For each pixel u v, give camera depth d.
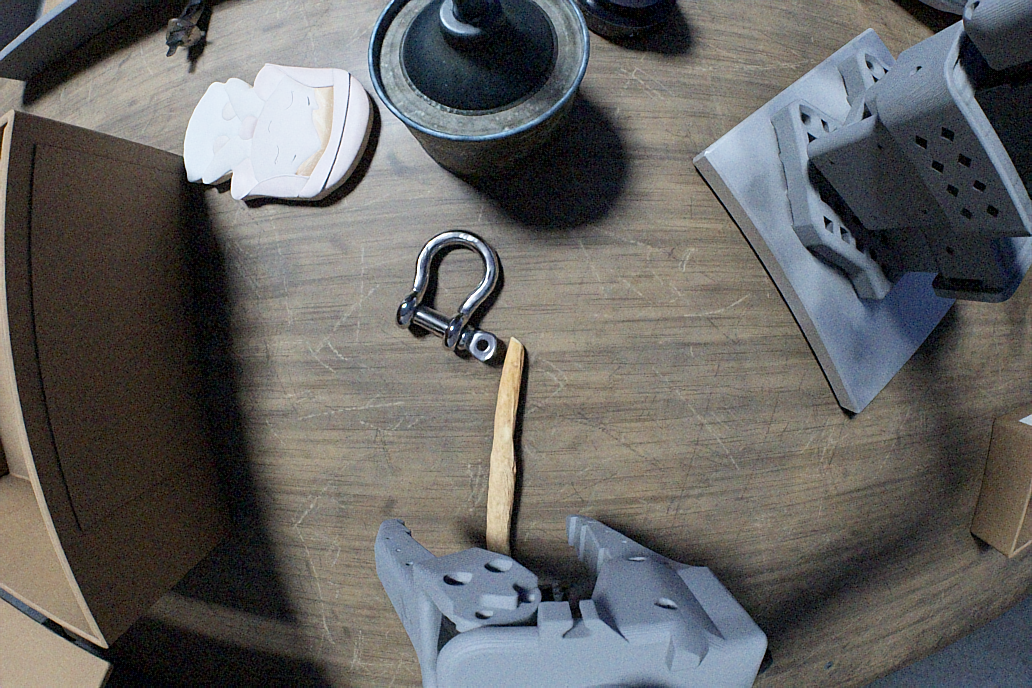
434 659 0.095
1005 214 0.062
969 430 0.184
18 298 0.091
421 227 0.185
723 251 0.180
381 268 0.188
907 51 0.073
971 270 0.103
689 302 0.184
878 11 0.150
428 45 0.115
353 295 0.191
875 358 0.164
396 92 0.125
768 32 0.161
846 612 0.206
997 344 0.175
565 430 0.195
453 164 0.164
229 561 0.218
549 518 0.202
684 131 0.173
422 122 0.127
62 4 0.123
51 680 0.087
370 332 0.193
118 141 0.131
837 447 0.190
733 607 0.080
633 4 0.145
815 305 0.163
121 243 0.140
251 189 0.175
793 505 0.196
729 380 0.188
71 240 0.113
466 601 0.078
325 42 0.173
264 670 0.233
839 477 0.193
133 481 0.143
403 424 0.198
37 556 0.141
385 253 0.187
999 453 0.174
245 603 0.223
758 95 0.167
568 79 0.122
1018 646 0.171
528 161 0.165
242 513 0.212
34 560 0.137
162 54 0.175
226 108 0.169
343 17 0.171
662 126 0.173
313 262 0.189
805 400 0.188
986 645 0.196
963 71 0.053
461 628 0.076
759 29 0.161
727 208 0.173
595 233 0.182
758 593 0.205
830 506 0.195
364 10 0.170
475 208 0.183
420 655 0.097
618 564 0.091
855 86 0.138
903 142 0.080
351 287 0.190
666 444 0.194
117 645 0.249
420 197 0.183
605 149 0.176
